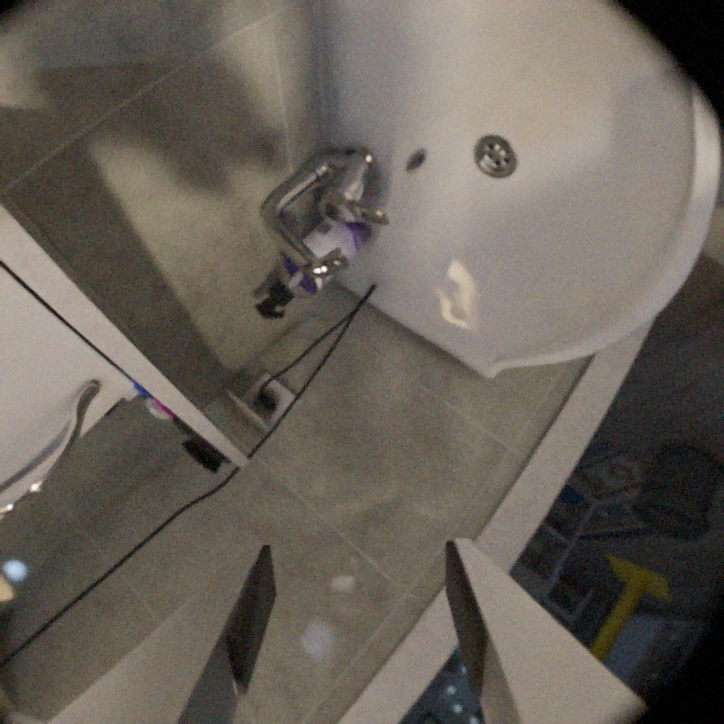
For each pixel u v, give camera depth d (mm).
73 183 337
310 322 850
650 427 1678
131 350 301
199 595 85
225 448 563
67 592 662
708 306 1126
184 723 55
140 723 53
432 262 704
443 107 485
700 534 1465
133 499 723
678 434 1580
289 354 822
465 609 77
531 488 674
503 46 386
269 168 521
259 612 91
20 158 289
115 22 277
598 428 1949
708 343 1208
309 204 641
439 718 3648
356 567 658
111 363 304
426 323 763
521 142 503
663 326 1301
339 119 522
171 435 741
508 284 657
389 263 714
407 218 638
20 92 259
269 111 459
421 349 809
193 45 339
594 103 388
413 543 667
